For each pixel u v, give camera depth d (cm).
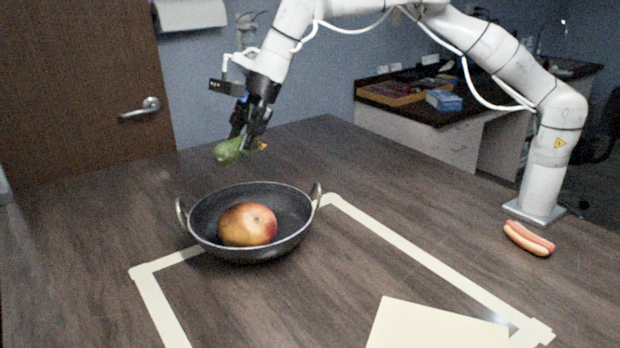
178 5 160.3
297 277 90.2
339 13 87.4
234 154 83.3
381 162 142.3
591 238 101.6
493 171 318.3
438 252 97.4
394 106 229.0
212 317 80.2
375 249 98.7
